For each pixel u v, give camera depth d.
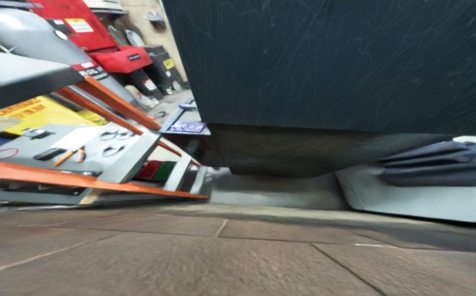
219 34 0.143
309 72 0.171
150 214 0.392
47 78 0.236
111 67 1.636
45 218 0.273
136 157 0.434
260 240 0.211
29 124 1.005
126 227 0.241
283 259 0.149
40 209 0.333
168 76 2.445
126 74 1.889
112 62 1.571
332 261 0.155
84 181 0.297
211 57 0.162
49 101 1.094
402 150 0.453
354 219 0.545
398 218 0.690
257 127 0.358
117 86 1.578
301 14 0.127
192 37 0.147
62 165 0.470
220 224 0.310
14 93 0.206
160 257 0.138
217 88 0.196
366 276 0.124
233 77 0.181
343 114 0.225
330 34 0.139
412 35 0.136
